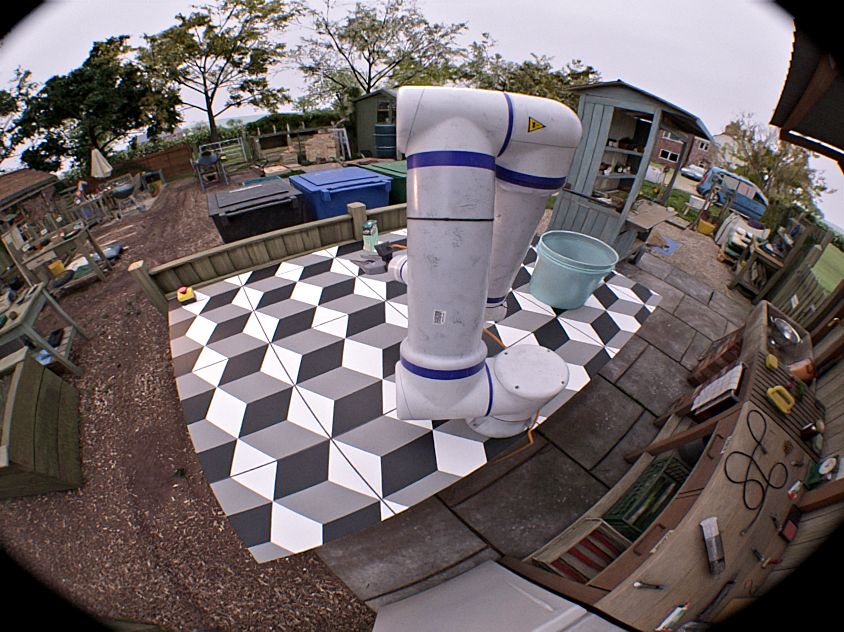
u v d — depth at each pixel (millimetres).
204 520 796
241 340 923
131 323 1919
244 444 607
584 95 1442
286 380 797
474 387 513
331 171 2077
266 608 405
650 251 3127
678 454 902
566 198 2132
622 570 254
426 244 407
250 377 796
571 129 323
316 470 569
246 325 986
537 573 455
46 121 3015
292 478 543
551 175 395
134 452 1021
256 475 537
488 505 989
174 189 6319
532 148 358
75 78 2650
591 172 1818
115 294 2272
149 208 4912
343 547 795
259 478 531
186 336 922
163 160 6980
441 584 600
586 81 11438
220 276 1322
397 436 662
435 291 429
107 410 1210
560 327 993
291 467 569
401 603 491
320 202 1762
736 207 6350
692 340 1801
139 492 816
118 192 4178
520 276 1267
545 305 1098
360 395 766
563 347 911
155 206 4975
